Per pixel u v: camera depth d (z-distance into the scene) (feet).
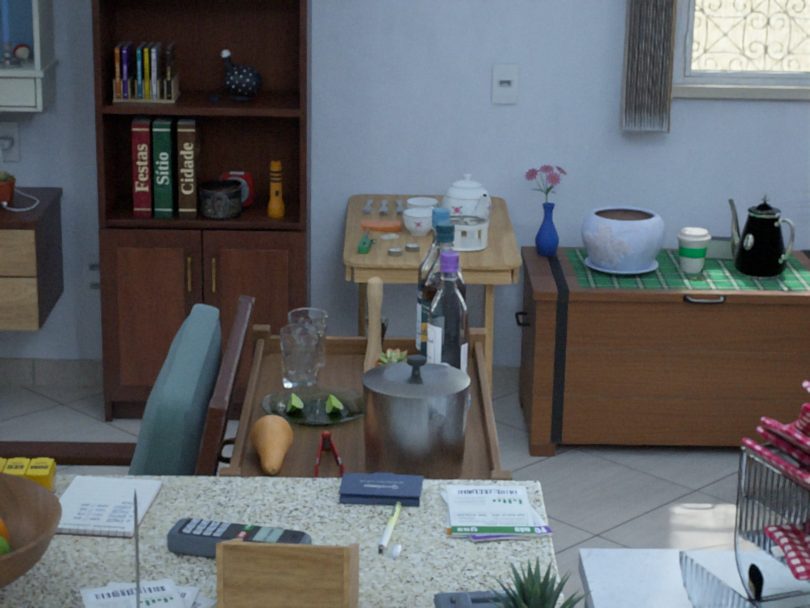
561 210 17.336
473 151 17.155
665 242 17.442
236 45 16.754
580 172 17.228
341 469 8.934
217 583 5.615
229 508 6.855
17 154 17.079
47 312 16.656
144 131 16.133
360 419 9.773
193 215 16.368
